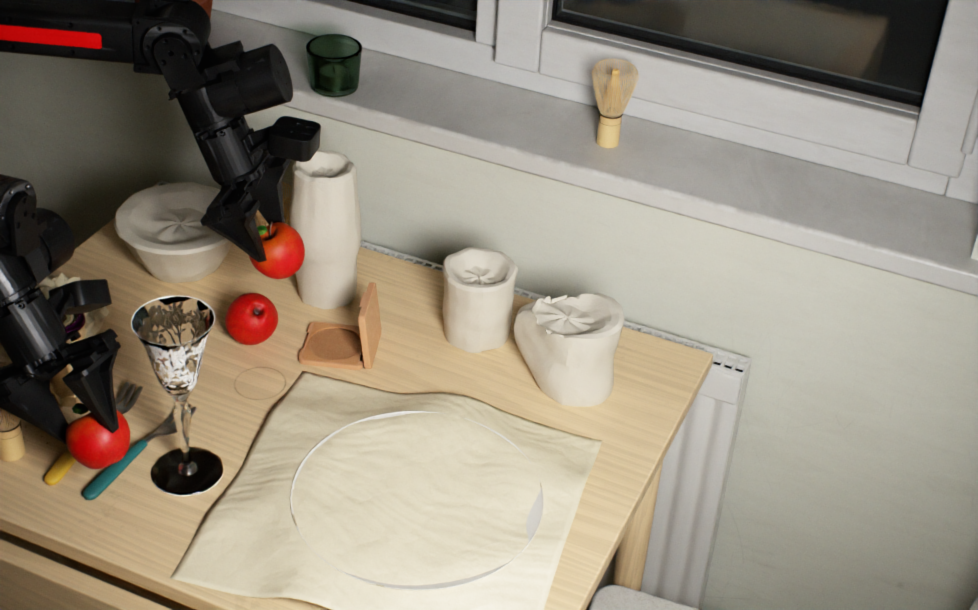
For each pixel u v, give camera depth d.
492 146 1.768
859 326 1.717
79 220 2.199
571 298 1.638
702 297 1.790
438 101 1.847
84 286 1.413
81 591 1.398
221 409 1.586
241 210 1.487
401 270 1.822
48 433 1.409
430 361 1.674
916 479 1.799
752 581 2.006
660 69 1.760
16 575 1.431
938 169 1.677
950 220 1.674
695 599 1.969
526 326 1.619
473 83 1.892
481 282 1.667
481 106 1.842
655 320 1.839
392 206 1.924
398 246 1.956
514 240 1.867
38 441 1.529
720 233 1.731
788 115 1.721
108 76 2.017
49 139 2.134
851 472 1.835
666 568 1.959
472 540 1.415
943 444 1.755
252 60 1.463
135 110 2.029
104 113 2.058
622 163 1.742
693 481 1.861
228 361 1.655
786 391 1.812
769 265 1.725
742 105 1.739
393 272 1.817
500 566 1.387
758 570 1.990
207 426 1.562
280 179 1.591
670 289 1.804
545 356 1.609
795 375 1.793
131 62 1.452
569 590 1.395
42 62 2.057
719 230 1.729
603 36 1.798
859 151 1.707
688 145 1.786
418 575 1.373
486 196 1.849
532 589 1.375
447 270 1.659
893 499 1.830
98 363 1.343
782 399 1.821
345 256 1.708
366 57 1.938
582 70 1.807
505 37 1.829
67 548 1.415
